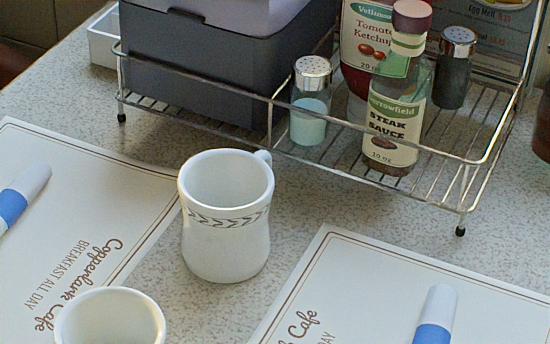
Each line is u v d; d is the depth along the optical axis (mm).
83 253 860
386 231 900
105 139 992
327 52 1030
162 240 878
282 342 789
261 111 923
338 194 939
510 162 990
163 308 813
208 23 884
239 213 782
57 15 1405
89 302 702
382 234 897
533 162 992
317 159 980
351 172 966
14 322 791
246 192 855
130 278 839
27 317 796
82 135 995
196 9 879
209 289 833
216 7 867
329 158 982
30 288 822
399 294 837
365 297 833
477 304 830
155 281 837
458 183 960
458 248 886
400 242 889
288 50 913
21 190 889
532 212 930
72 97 1048
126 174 948
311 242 884
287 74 932
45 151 972
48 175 922
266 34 869
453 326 809
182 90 949
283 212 915
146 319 706
